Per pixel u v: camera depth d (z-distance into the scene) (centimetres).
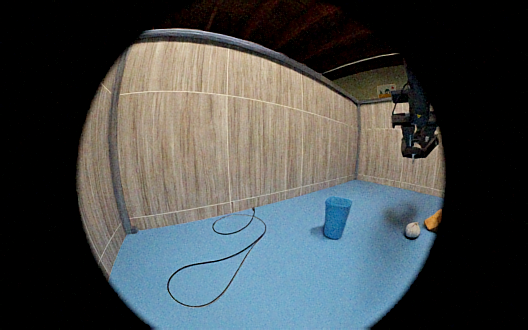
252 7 78.2
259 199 54.8
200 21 88.2
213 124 41.0
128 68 23.3
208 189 43.6
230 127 44.0
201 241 32.3
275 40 123.6
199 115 38.3
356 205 52.0
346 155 87.7
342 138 81.8
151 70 27.7
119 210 28.0
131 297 12.6
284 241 33.0
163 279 19.1
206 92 37.9
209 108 39.4
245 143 47.8
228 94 41.6
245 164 49.1
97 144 18.7
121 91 24.3
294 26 95.7
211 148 42.0
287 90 53.4
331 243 30.7
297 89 56.2
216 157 43.3
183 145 37.5
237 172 48.0
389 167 77.7
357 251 26.3
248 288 19.9
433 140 20.9
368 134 88.4
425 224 27.1
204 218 44.2
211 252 28.6
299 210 50.8
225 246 31.0
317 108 64.8
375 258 22.7
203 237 34.1
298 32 94.8
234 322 13.6
